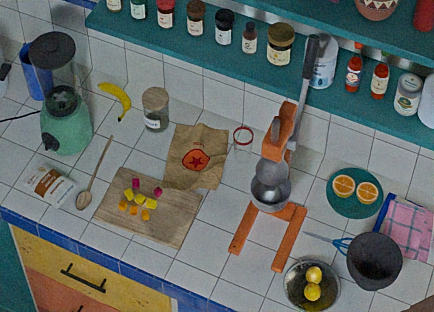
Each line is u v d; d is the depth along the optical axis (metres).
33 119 2.734
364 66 2.256
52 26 2.812
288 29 2.198
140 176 2.570
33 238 2.573
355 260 2.334
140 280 2.407
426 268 2.374
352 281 2.351
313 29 2.307
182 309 2.442
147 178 2.565
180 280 2.357
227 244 2.432
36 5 2.772
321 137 2.589
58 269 2.647
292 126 2.162
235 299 2.319
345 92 2.196
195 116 2.738
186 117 2.736
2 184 2.568
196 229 2.465
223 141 2.665
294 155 2.636
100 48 2.778
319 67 2.143
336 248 2.421
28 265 2.737
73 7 2.693
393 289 2.333
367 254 2.359
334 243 2.426
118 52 2.750
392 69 2.249
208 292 2.333
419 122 2.131
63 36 2.432
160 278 2.361
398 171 2.535
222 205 2.518
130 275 2.414
